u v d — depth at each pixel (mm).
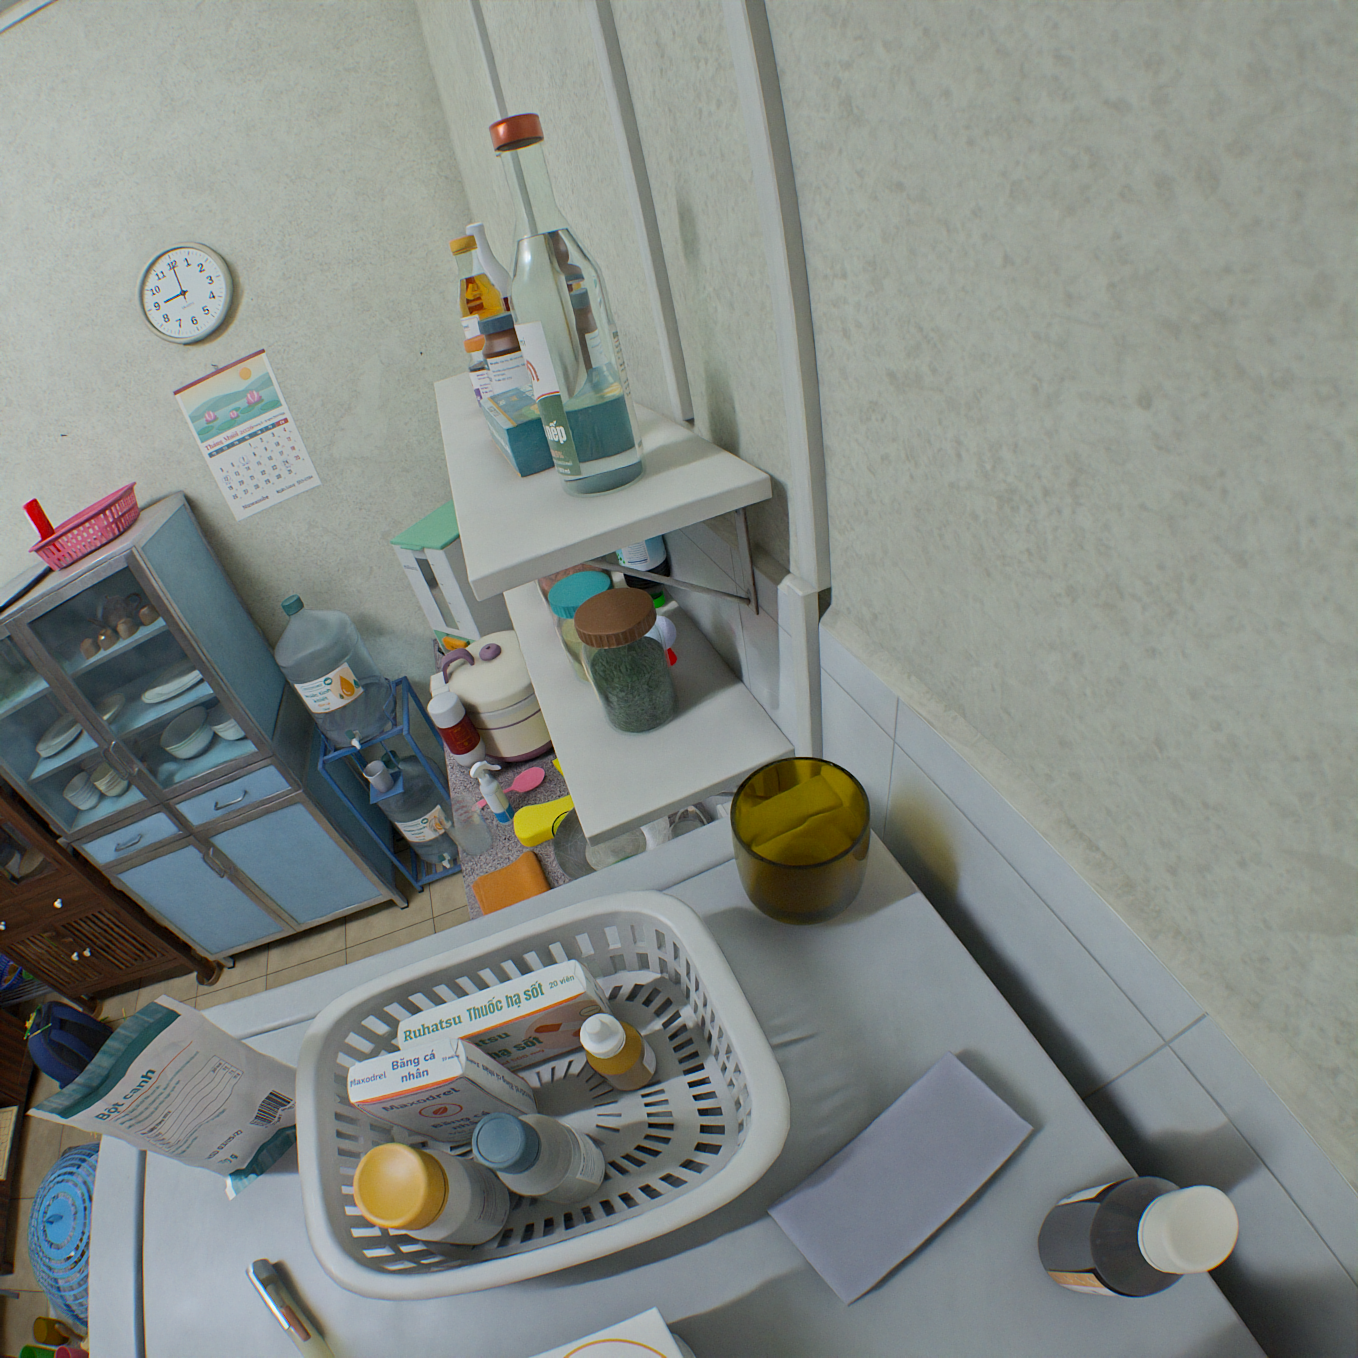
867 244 249
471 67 781
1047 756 273
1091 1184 199
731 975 272
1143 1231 124
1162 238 125
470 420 778
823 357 327
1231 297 114
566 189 617
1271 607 140
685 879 401
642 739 656
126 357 1257
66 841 1548
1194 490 154
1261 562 139
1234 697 162
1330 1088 129
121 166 972
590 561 481
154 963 1878
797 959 338
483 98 795
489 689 1381
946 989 302
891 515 332
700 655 749
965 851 357
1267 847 158
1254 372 118
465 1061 229
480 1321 200
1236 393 127
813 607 441
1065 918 274
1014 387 211
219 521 1623
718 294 409
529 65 535
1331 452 105
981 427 238
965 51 144
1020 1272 178
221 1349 172
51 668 1222
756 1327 188
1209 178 101
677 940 301
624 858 814
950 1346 161
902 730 387
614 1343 156
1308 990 143
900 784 416
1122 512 186
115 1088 195
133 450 1398
